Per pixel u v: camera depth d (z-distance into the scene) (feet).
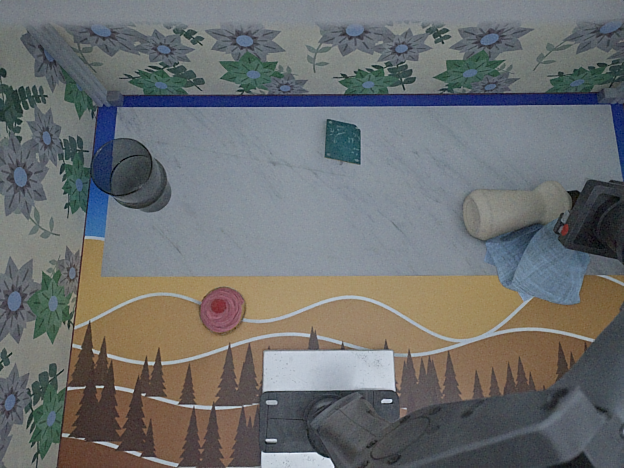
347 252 2.091
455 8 0.195
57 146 1.896
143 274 2.070
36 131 1.752
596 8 0.196
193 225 2.121
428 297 2.053
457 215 2.130
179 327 2.025
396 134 2.223
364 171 2.180
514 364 1.987
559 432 0.492
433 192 2.155
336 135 2.154
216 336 2.016
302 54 1.944
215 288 1.977
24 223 1.675
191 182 2.169
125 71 2.068
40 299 1.772
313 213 2.133
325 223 2.122
